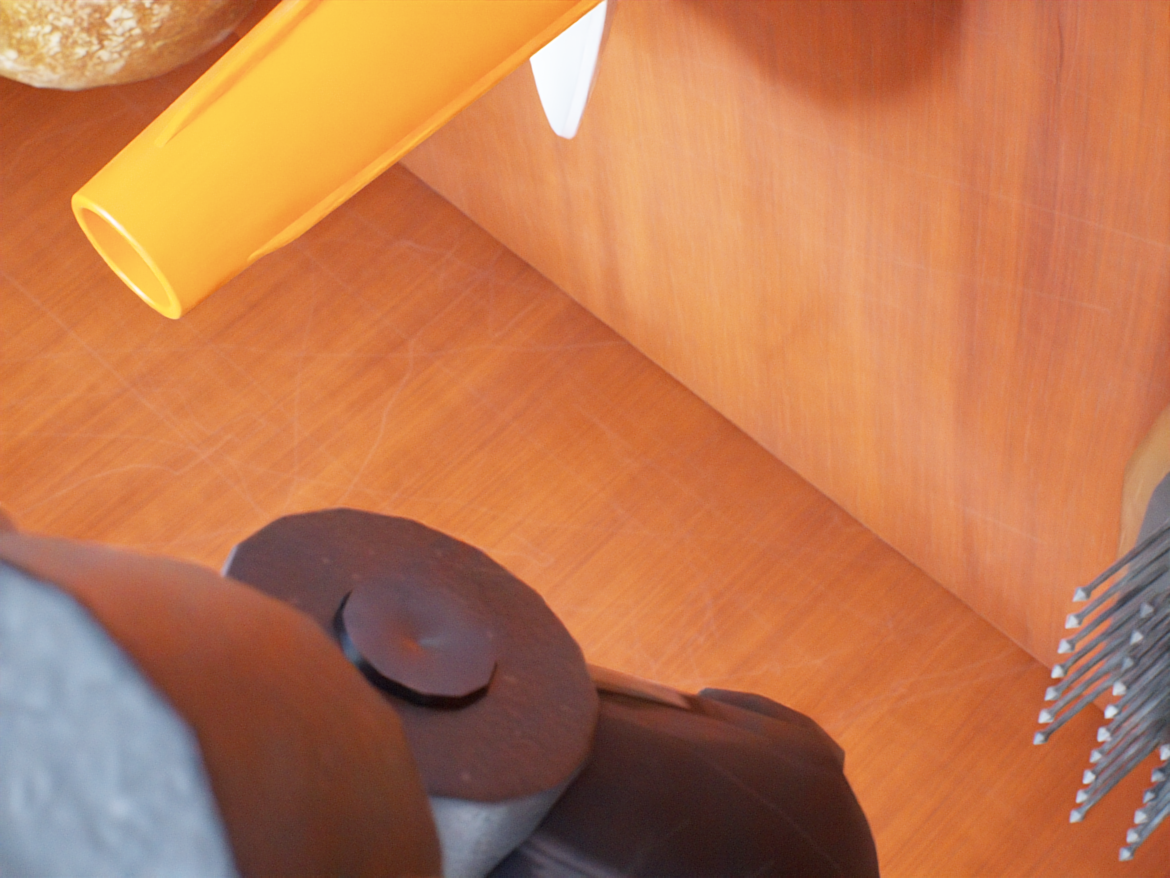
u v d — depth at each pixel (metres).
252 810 0.052
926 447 0.410
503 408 0.478
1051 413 0.369
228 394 0.486
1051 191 0.326
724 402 0.462
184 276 0.205
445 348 0.486
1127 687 0.316
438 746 0.094
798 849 0.101
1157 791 0.335
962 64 0.321
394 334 0.489
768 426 0.454
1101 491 0.375
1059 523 0.393
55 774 0.051
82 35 0.443
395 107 0.211
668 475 0.467
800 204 0.382
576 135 0.428
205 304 0.497
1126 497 0.333
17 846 0.051
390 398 0.482
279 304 0.495
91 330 0.496
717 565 0.457
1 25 0.441
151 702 0.051
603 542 0.462
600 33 0.290
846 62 0.342
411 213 0.502
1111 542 0.384
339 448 0.477
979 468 0.400
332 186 0.211
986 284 0.356
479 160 0.470
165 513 0.474
